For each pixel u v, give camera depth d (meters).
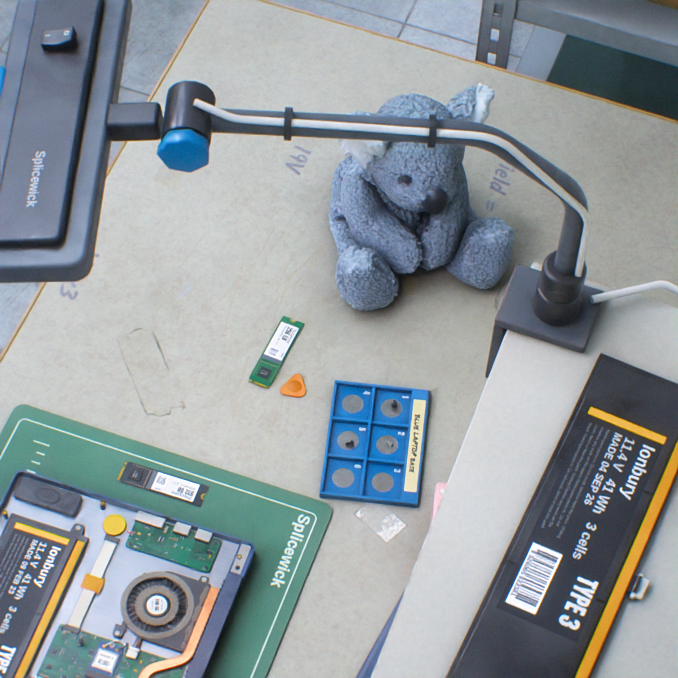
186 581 1.502
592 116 1.823
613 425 1.075
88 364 1.640
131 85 2.831
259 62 1.851
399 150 1.576
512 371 1.102
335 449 1.595
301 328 1.667
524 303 1.122
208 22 1.881
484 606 1.008
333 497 1.568
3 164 0.968
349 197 1.658
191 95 0.974
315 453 1.595
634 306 1.131
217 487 1.570
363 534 1.551
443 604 1.013
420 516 1.562
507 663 0.988
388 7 2.941
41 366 1.637
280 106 1.818
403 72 1.849
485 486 1.056
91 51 1.002
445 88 1.838
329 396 1.628
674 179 1.780
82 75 0.991
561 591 1.013
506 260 1.672
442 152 1.578
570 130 1.812
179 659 1.462
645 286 1.128
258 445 1.597
